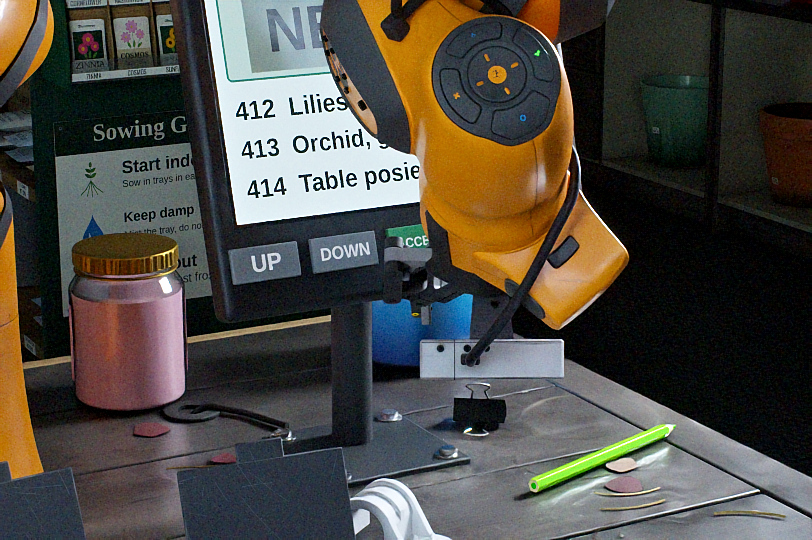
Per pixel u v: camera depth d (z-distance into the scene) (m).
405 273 1.245
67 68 3.960
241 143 1.295
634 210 6.169
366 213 1.337
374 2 1.063
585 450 1.474
